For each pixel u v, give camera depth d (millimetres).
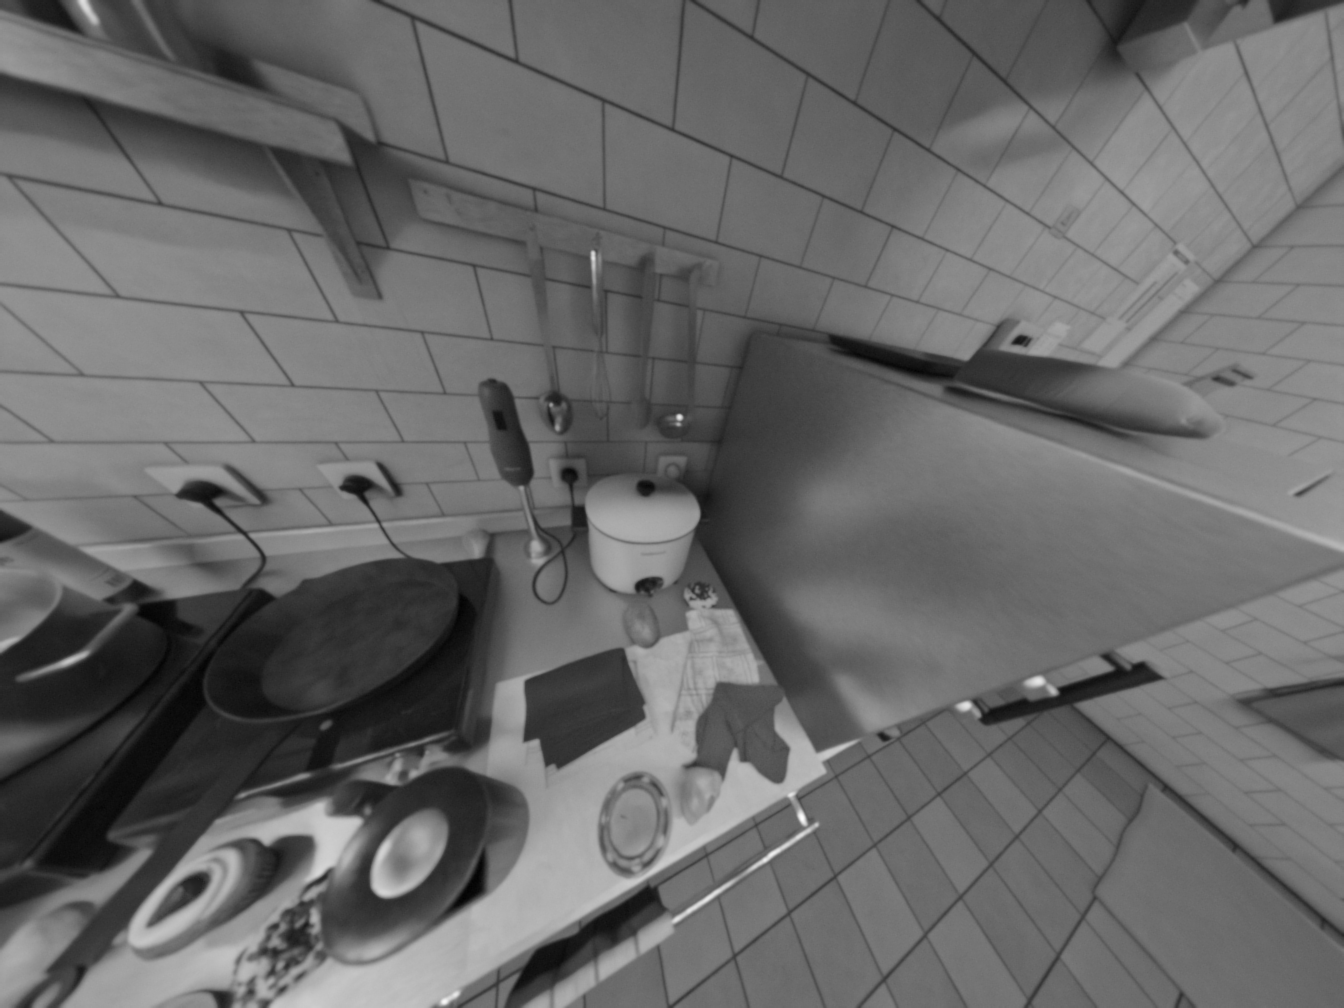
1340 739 973
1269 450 1049
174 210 322
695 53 367
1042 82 507
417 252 400
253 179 325
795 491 555
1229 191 820
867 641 449
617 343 559
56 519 460
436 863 227
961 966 838
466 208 385
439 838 236
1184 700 1258
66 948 202
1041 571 270
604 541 553
